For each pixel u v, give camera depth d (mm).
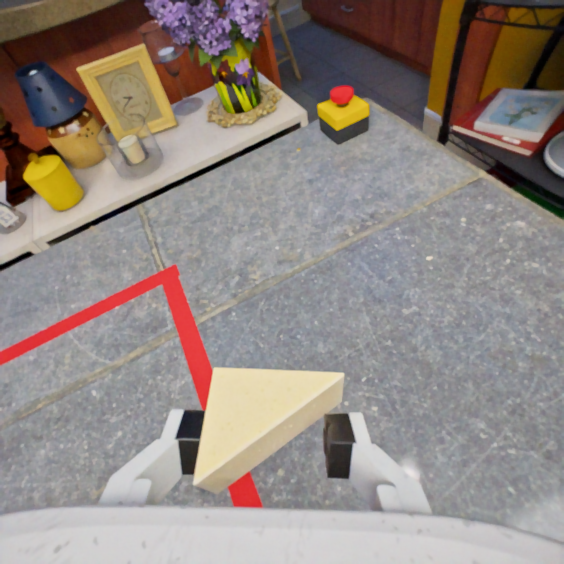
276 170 679
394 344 430
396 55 2379
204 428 129
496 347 402
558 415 354
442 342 419
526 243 471
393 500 107
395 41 2226
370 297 474
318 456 377
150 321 532
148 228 661
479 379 386
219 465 121
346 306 474
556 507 321
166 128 864
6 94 977
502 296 435
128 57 763
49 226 739
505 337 406
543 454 340
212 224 629
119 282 594
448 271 472
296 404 129
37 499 416
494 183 543
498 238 484
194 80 1147
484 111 1124
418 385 397
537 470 334
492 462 342
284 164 685
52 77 774
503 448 346
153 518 95
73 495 409
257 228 598
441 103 1666
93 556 88
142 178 768
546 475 332
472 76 1426
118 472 117
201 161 759
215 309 518
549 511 321
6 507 421
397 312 453
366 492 126
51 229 731
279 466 379
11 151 786
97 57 1001
